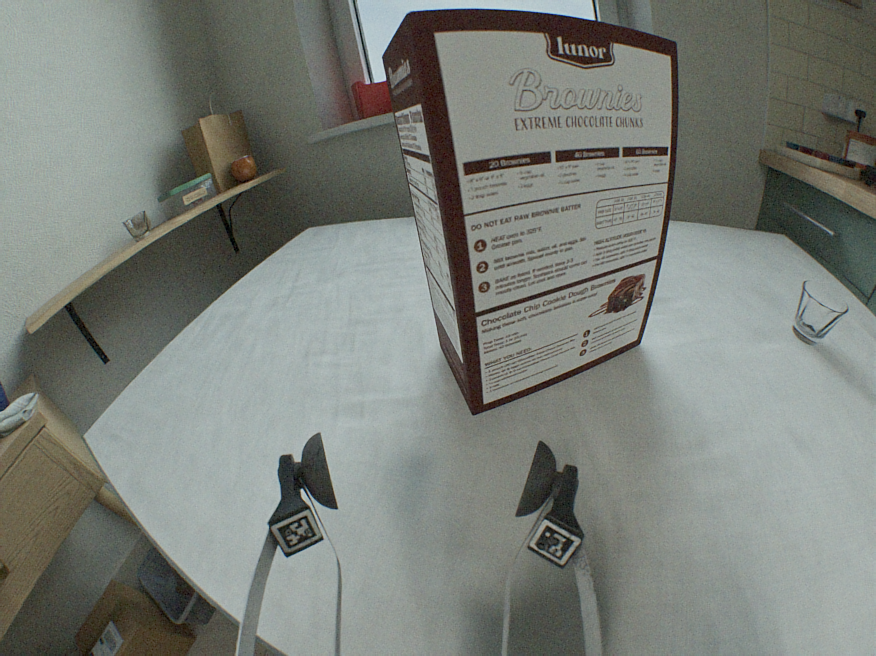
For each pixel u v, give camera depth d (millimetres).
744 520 118
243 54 754
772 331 236
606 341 259
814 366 177
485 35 112
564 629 111
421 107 135
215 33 706
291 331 417
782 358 204
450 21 106
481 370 231
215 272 1013
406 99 156
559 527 98
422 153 164
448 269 191
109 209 588
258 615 66
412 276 481
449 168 148
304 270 584
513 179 159
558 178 164
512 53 120
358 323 404
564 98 138
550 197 170
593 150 158
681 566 116
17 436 208
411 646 118
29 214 358
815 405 148
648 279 232
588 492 182
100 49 393
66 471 281
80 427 507
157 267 778
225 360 387
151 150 678
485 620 127
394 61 151
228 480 230
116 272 639
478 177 154
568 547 94
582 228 187
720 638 68
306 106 846
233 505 209
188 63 694
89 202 522
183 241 865
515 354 232
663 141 164
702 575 105
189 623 501
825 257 326
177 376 374
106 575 443
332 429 272
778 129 411
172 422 297
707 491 148
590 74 131
